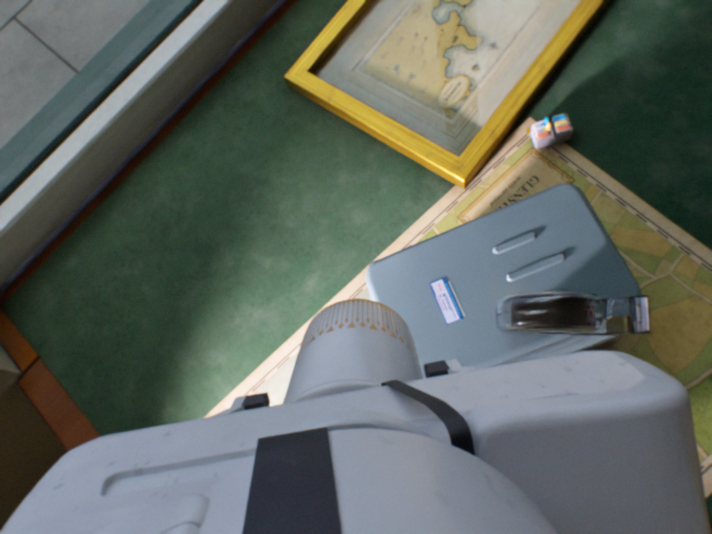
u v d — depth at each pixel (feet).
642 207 1.880
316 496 0.268
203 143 2.372
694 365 1.695
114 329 2.177
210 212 2.253
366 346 0.876
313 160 2.226
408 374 0.859
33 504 0.525
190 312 2.128
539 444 0.452
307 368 0.865
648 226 1.856
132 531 0.321
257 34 2.509
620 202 1.902
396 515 0.253
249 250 2.159
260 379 1.981
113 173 2.595
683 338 1.725
